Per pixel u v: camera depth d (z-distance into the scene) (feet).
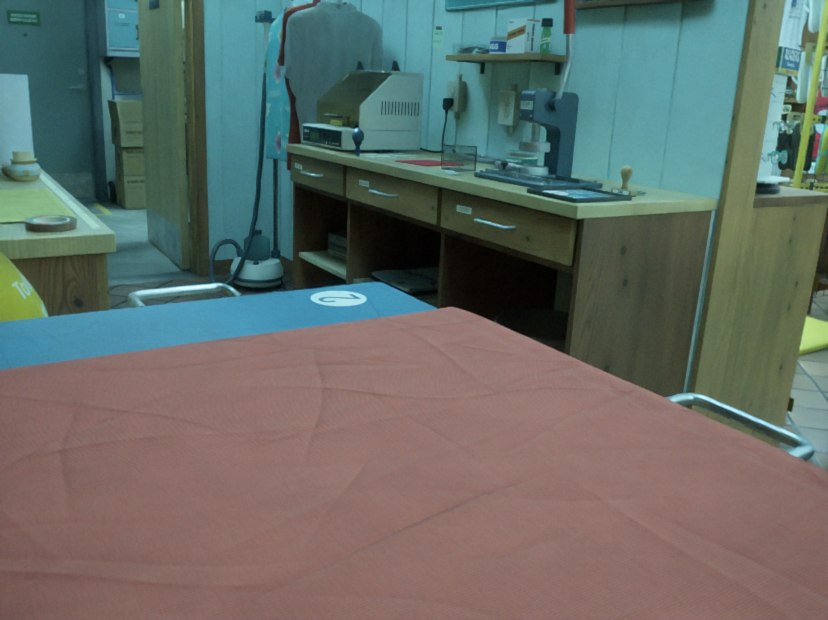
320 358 1.543
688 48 6.522
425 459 1.141
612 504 1.038
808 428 8.735
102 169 21.821
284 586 0.833
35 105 20.859
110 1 19.627
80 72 21.232
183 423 1.218
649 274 6.211
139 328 1.715
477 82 9.080
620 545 0.942
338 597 0.820
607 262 5.894
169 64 13.730
